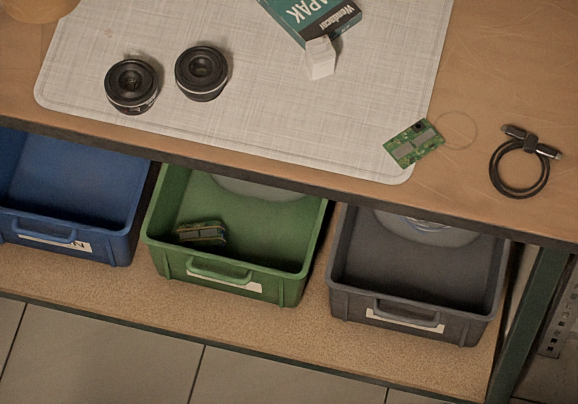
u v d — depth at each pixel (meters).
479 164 1.868
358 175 1.856
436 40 1.943
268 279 2.449
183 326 2.542
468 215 1.837
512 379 2.357
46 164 2.671
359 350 2.524
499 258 2.453
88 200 2.640
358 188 1.852
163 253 2.464
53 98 1.902
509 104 1.906
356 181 1.857
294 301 2.520
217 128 1.884
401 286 2.570
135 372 2.643
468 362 2.516
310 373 2.643
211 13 1.959
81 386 2.631
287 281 2.434
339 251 2.467
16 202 2.638
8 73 1.923
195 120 1.889
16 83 1.916
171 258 2.480
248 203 2.639
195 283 2.565
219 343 2.554
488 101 1.907
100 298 2.564
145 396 2.624
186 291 2.570
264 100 1.902
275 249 2.600
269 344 2.528
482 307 2.548
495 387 2.406
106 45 1.937
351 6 1.939
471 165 1.867
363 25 1.952
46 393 2.626
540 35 1.951
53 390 2.628
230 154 1.872
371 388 2.631
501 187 1.854
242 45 1.938
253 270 2.411
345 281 2.574
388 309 2.443
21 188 2.650
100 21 1.953
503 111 1.901
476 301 2.559
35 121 1.892
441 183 1.856
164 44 1.938
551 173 1.863
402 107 1.899
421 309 2.407
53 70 1.920
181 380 2.637
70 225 2.442
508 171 1.864
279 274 2.405
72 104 1.899
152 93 1.863
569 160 1.871
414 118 1.892
